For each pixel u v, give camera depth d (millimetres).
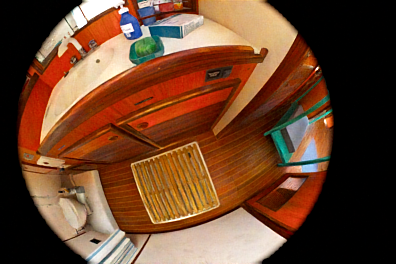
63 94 289
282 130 701
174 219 775
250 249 175
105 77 202
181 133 658
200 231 586
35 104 174
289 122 500
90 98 160
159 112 326
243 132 939
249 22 138
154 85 227
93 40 243
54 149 246
